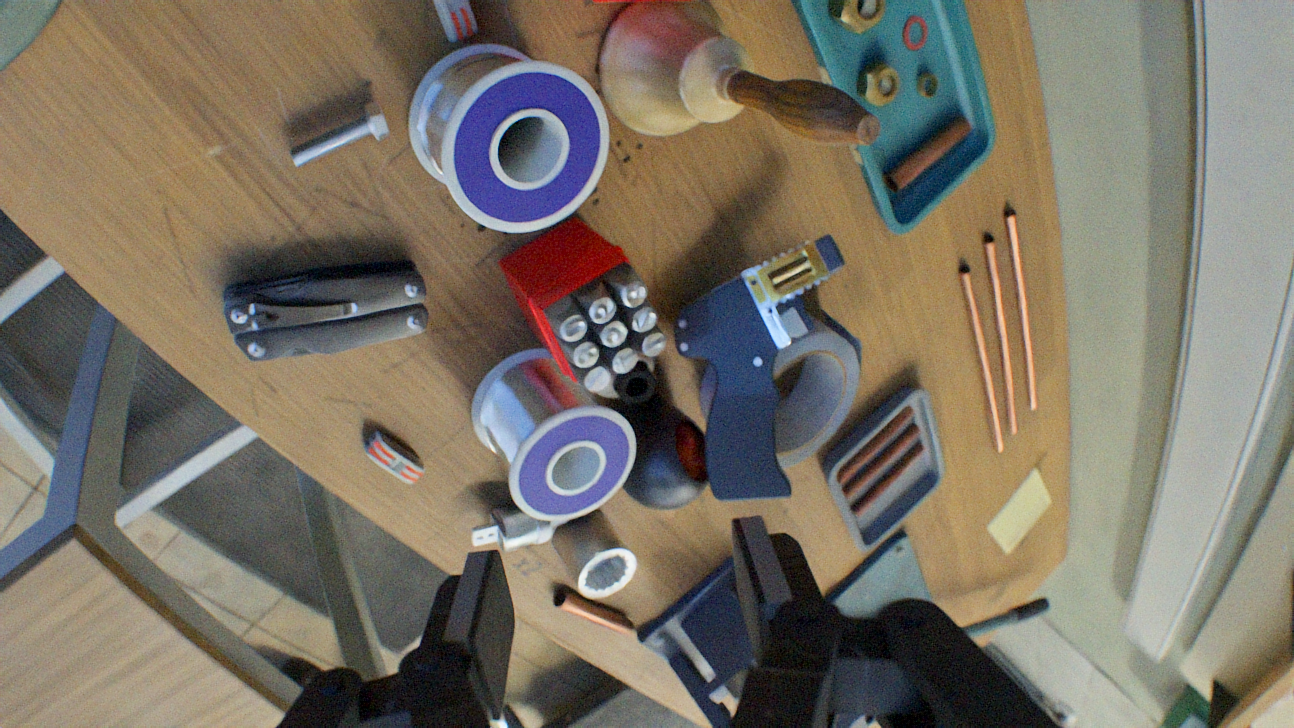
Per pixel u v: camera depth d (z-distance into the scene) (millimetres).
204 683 413
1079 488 1032
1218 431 580
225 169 306
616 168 412
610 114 393
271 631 1532
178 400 1177
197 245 316
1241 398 523
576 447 443
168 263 312
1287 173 346
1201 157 414
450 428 445
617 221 430
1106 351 747
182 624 396
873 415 649
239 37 279
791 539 165
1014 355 741
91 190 274
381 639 1706
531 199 321
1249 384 503
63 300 981
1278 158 346
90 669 362
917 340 635
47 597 326
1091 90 511
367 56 315
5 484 1046
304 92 308
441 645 135
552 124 310
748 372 457
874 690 126
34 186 257
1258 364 478
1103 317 712
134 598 359
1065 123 568
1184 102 430
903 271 579
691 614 657
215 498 1305
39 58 231
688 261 470
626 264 368
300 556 1472
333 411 400
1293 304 409
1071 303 751
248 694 436
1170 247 549
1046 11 490
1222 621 785
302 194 333
